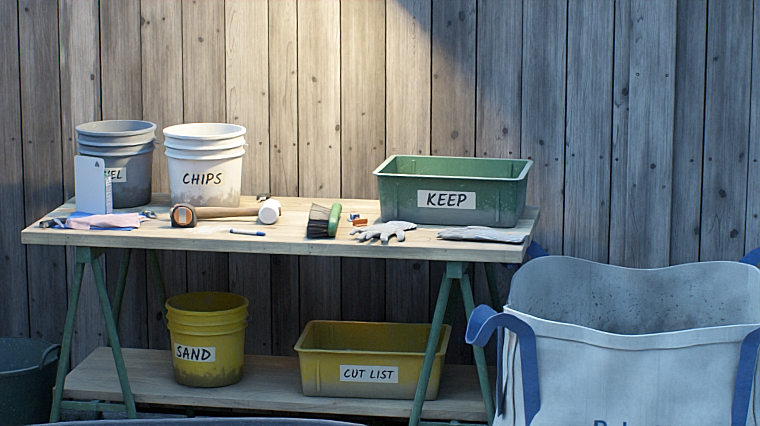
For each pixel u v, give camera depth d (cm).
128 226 516.2
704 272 541.7
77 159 535.8
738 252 549.3
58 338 592.5
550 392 475.1
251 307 578.9
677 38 539.0
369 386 521.2
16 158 581.8
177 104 568.9
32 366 582.9
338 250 499.4
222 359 531.1
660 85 541.0
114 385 534.2
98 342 590.4
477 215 518.5
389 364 518.5
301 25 557.2
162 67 567.2
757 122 540.2
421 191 519.7
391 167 542.7
